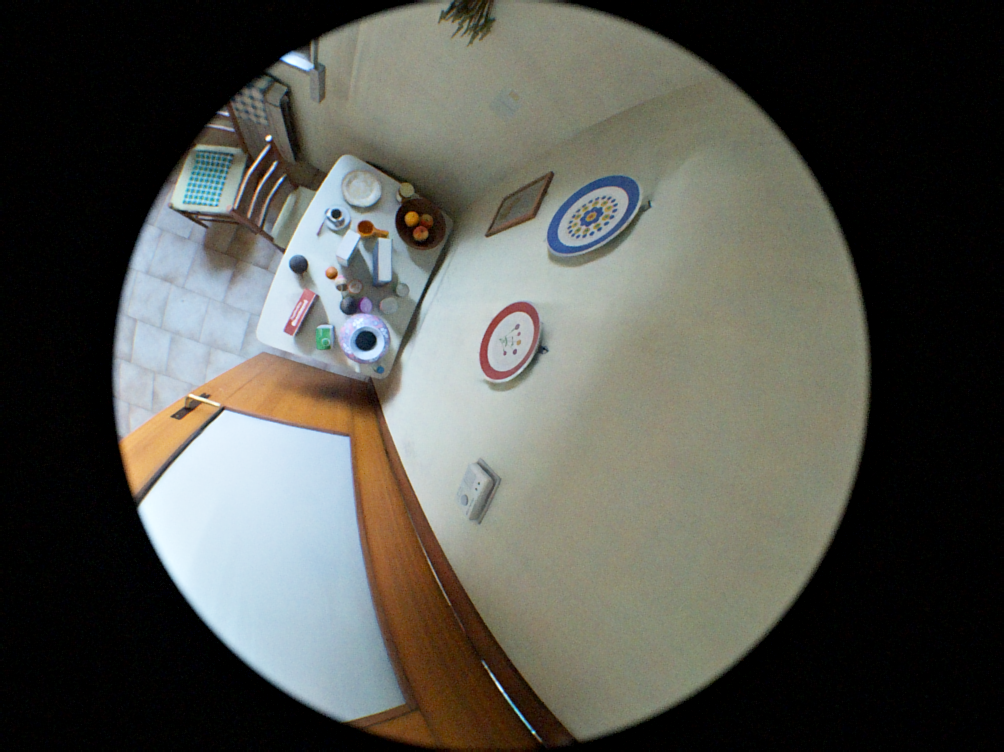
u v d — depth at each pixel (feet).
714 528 0.521
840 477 0.260
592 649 0.603
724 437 0.594
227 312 3.456
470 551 1.326
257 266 3.626
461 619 1.109
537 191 2.010
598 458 0.942
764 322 0.553
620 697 0.413
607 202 1.258
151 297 2.198
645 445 0.807
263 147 2.477
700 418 0.676
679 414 0.740
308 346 2.954
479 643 0.943
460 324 2.414
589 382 1.094
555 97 1.502
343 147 2.927
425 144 2.661
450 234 4.120
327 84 1.569
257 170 1.721
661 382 0.827
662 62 0.761
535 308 1.453
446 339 2.578
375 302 3.386
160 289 2.311
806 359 0.420
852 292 0.283
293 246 2.465
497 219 2.528
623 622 0.586
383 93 1.785
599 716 0.401
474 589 1.185
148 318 2.239
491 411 1.603
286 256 2.449
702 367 0.713
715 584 0.438
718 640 0.332
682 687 0.306
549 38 0.914
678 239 0.879
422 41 1.087
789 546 0.317
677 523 0.619
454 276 3.065
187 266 2.619
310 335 2.936
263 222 2.393
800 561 0.270
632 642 0.522
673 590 0.527
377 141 2.721
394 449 2.780
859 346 0.267
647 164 1.089
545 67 1.208
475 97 1.736
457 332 2.410
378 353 2.757
